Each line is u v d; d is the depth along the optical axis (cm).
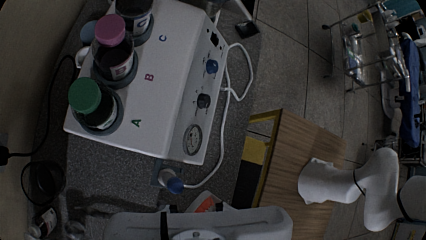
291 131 74.2
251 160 144.3
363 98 230.7
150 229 19.4
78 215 43.6
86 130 29.8
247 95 63.0
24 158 38.4
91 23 46.8
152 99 37.2
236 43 62.4
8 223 27.4
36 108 42.0
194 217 21.9
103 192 46.9
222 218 21.5
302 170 74.5
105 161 47.9
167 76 38.4
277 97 174.9
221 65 53.2
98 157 47.3
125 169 49.5
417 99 212.3
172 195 53.0
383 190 41.1
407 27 317.5
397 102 236.2
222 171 58.3
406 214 30.3
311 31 202.2
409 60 200.1
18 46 25.5
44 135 42.2
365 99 232.9
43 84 42.9
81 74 32.7
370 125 233.5
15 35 23.0
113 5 35.3
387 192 40.2
